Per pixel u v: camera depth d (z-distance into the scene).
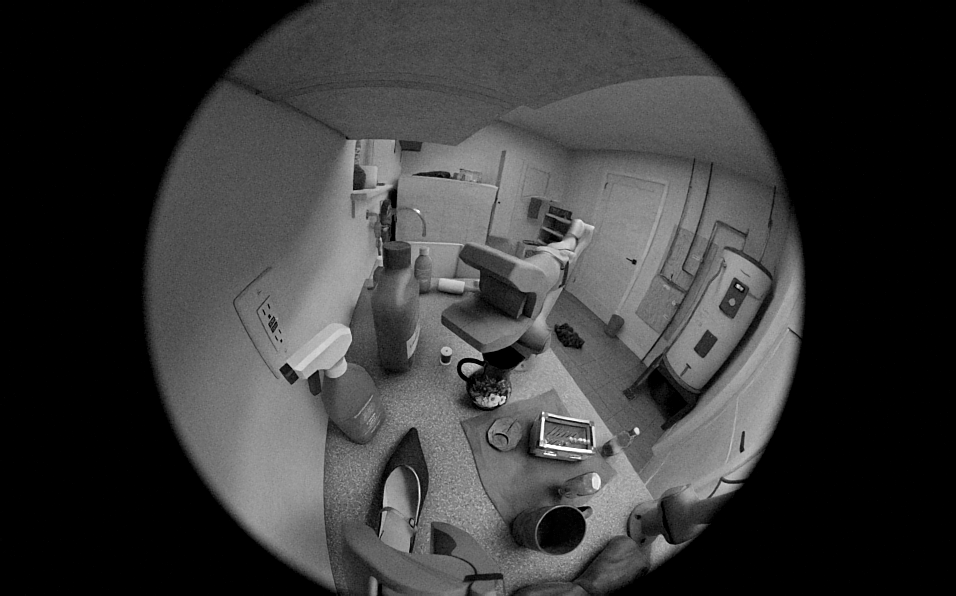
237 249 0.104
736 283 0.559
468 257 0.178
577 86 0.093
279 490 0.075
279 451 0.112
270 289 0.164
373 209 0.853
